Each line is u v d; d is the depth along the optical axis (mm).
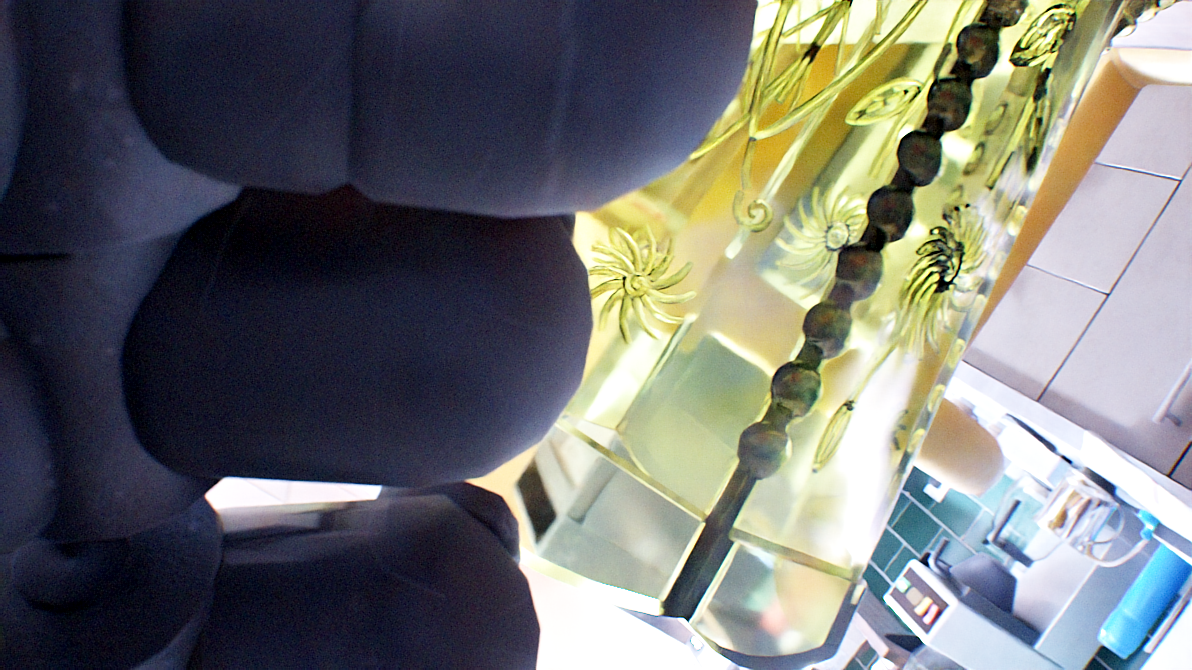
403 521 63
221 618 58
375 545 61
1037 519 2022
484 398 51
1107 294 2021
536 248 52
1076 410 1922
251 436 51
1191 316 1789
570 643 4643
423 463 52
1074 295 2095
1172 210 1968
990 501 2953
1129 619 2020
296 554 60
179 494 55
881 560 3219
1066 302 2105
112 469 52
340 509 64
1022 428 2082
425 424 51
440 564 60
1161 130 2114
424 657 58
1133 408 1800
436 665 58
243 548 60
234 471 53
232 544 61
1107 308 1991
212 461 52
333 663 58
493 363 50
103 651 55
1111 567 2250
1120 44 241
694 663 3507
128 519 54
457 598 60
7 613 56
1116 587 2264
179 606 57
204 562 59
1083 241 2157
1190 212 1921
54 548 59
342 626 58
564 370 53
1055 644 2267
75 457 51
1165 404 1678
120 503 54
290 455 52
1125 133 2214
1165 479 1640
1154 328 1855
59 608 56
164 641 55
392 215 50
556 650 4717
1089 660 2293
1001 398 2103
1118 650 2021
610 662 4263
